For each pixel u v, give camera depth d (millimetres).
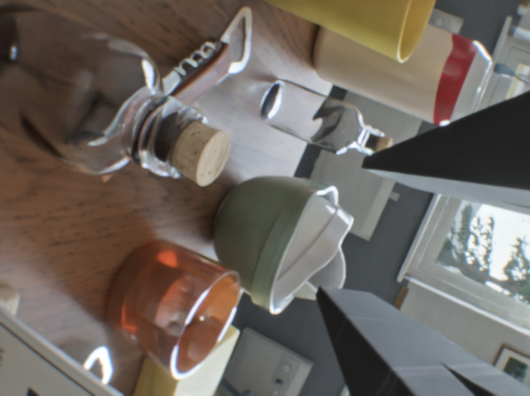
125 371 354
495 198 55
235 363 2611
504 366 2353
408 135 2461
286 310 2654
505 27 2424
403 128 2461
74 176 226
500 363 2359
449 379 53
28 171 197
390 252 2538
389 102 430
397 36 269
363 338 56
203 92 276
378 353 53
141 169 276
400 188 2544
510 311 2536
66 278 249
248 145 398
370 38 282
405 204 2533
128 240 292
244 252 365
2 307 167
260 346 2577
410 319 69
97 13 197
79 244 249
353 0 269
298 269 358
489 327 2394
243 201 376
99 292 284
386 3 261
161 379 368
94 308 285
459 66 387
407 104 418
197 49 264
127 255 298
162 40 245
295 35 391
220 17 284
